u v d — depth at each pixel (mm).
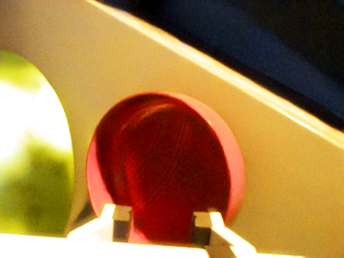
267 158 231
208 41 1227
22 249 130
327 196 213
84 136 319
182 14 1278
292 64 1081
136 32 284
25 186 291
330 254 213
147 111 268
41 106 318
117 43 295
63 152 319
